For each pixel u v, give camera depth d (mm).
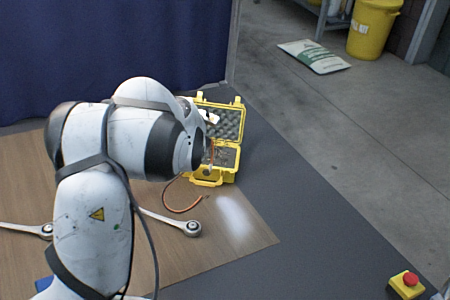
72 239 593
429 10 3918
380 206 2625
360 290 1243
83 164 611
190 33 1850
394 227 2498
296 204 1496
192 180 1519
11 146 1596
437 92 3839
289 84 3714
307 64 3966
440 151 3134
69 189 585
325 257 1326
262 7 5114
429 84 3946
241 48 4187
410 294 1184
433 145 3186
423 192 2762
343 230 1420
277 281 1242
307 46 4148
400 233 2465
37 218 1341
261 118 1896
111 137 622
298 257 1317
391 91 3778
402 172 2904
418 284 1213
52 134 639
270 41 4376
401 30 4233
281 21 4823
